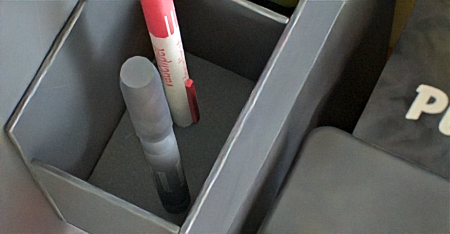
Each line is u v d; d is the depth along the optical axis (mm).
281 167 1047
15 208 479
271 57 473
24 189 479
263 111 490
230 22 502
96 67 489
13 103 433
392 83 1065
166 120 434
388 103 1059
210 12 503
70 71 463
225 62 545
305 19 493
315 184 968
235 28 505
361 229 954
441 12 1088
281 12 562
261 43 506
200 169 537
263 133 509
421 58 1072
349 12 1046
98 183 537
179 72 489
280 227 957
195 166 537
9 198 468
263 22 486
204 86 551
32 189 488
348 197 963
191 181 535
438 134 1047
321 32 540
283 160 1042
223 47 530
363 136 1049
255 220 1034
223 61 545
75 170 518
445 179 967
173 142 460
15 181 467
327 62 1046
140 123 428
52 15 433
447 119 1051
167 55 471
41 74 440
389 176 968
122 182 536
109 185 536
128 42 514
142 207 532
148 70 403
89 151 525
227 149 460
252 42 510
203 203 455
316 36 532
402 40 1079
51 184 477
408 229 952
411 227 953
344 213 959
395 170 970
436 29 1082
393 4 1297
